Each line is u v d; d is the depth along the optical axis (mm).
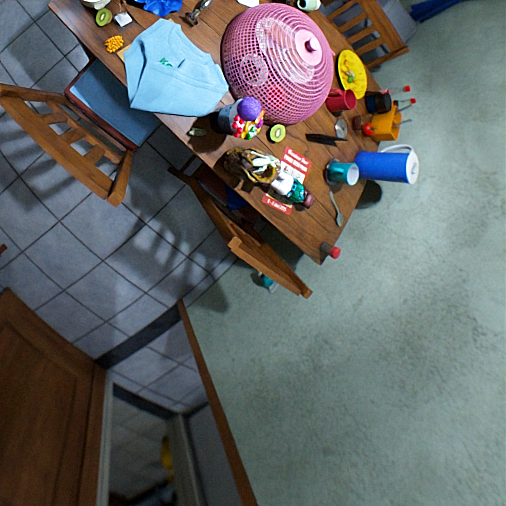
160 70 632
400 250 314
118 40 655
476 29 386
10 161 1189
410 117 622
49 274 966
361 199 625
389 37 687
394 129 539
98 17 670
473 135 278
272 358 326
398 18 812
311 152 593
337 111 608
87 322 854
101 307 908
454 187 267
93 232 1093
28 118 480
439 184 326
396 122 546
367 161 522
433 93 542
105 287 966
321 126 624
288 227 511
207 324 660
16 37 1451
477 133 266
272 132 586
